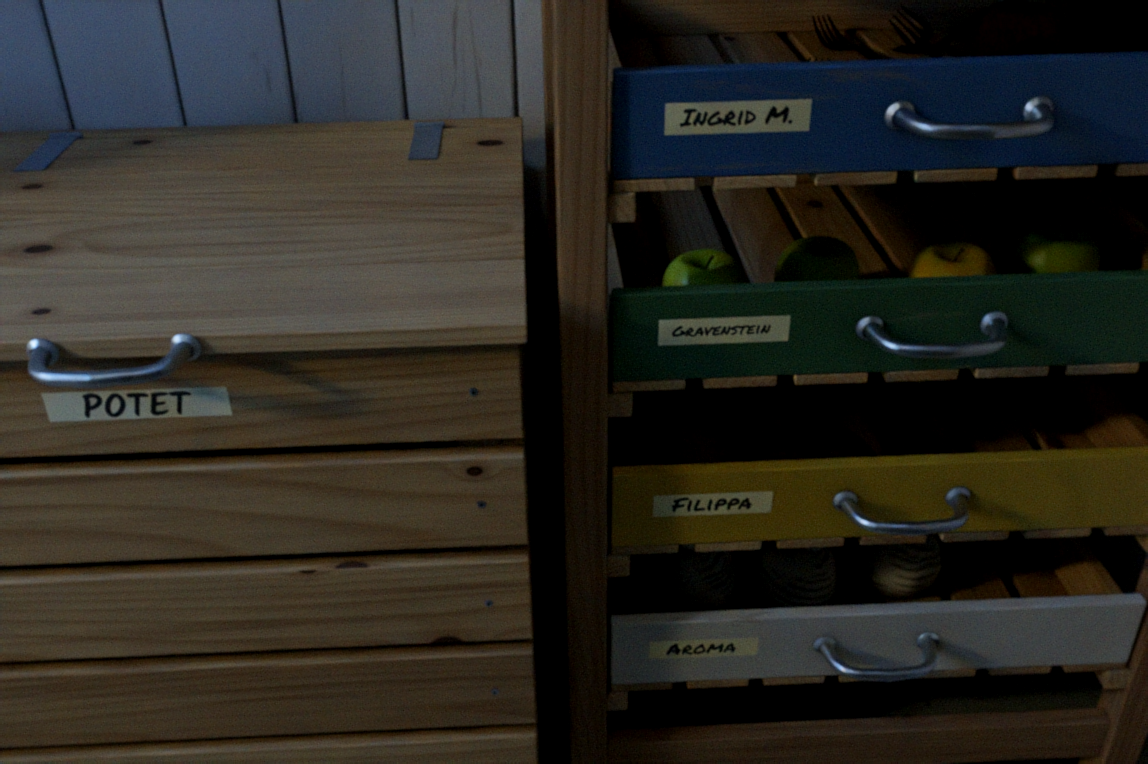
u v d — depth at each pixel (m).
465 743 0.978
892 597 1.112
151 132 1.126
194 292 0.799
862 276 1.009
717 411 1.122
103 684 0.922
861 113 0.750
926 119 0.726
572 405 0.853
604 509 0.907
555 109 0.734
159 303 0.785
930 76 0.739
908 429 1.071
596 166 0.754
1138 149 0.772
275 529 0.846
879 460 0.910
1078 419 1.083
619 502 0.913
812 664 1.019
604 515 0.910
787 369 0.853
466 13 1.146
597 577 0.945
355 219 0.915
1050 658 1.028
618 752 1.068
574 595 0.954
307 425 0.798
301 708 0.946
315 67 1.168
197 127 1.138
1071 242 0.923
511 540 0.861
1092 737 1.086
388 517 0.844
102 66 1.158
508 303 0.775
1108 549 1.277
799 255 0.913
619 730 1.077
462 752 0.983
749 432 1.087
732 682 1.027
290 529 0.846
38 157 1.059
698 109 0.743
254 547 0.854
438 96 1.189
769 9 1.117
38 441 0.795
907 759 1.091
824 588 1.066
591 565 0.937
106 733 0.952
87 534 0.840
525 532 0.858
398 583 0.879
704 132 0.752
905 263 1.032
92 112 1.183
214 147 1.082
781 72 0.733
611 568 0.945
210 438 0.800
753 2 1.113
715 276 0.884
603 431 0.867
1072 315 0.839
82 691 0.925
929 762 1.095
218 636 0.900
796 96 0.742
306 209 0.936
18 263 0.849
